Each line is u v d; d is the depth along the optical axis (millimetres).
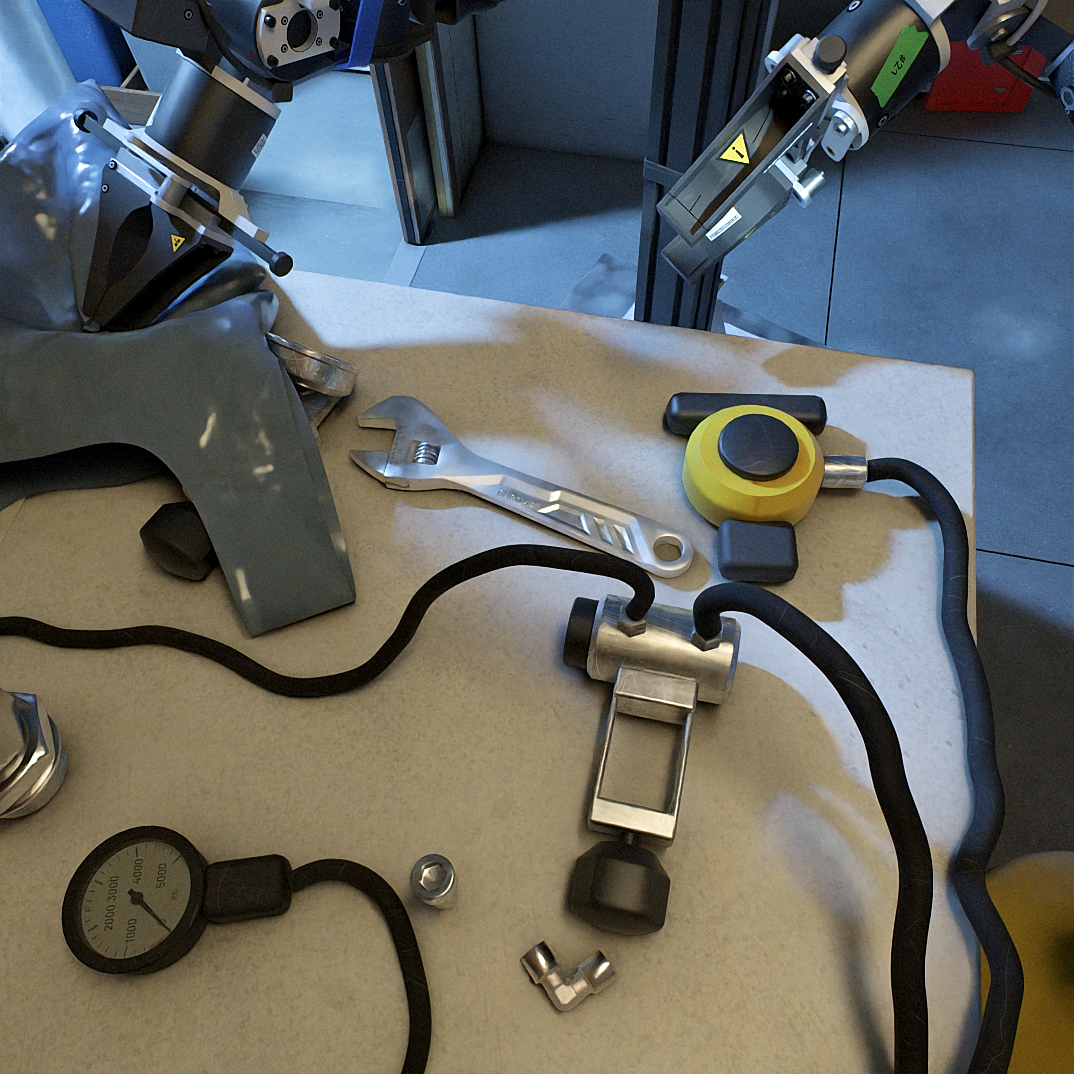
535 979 385
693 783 435
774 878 412
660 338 581
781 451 483
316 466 498
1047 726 1325
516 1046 381
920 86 467
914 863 336
